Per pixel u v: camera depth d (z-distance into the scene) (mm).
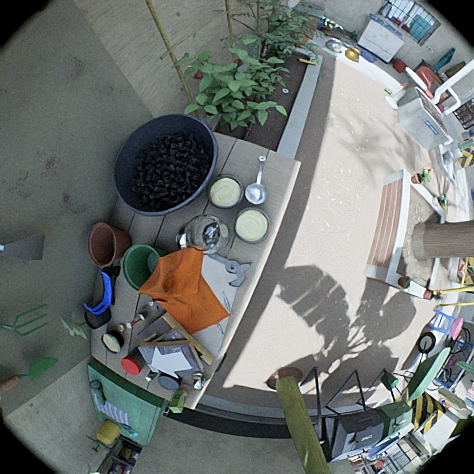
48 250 267
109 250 481
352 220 1312
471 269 820
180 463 434
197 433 851
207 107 529
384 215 1218
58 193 262
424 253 919
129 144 399
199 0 212
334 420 653
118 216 508
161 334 442
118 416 442
